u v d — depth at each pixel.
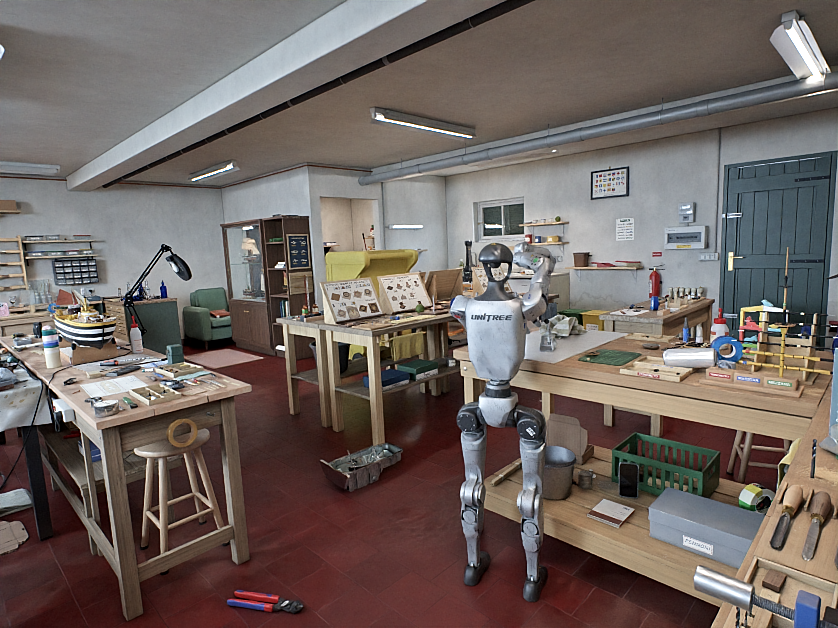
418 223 7.343
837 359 1.063
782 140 4.711
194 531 2.382
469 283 5.948
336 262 5.393
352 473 2.702
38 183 6.021
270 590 1.941
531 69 3.097
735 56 3.030
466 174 7.398
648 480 2.119
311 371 4.057
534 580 1.852
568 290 6.444
